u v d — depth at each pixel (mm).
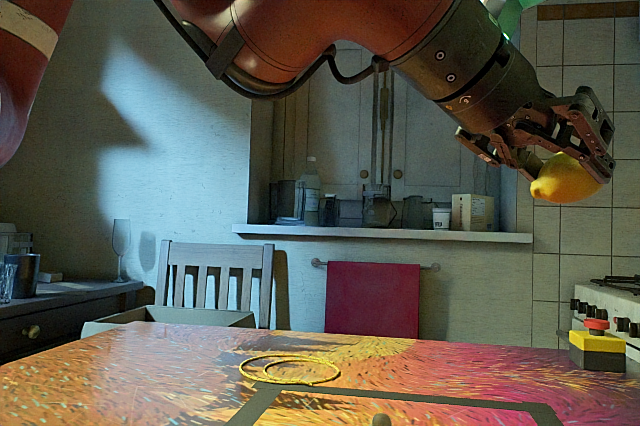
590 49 1563
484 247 1590
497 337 1572
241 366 778
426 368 809
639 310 1098
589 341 835
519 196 1580
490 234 1547
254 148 1780
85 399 619
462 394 684
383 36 361
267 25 377
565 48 1575
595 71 1557
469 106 397
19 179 1875
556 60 1577
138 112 1808
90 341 922
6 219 1876
